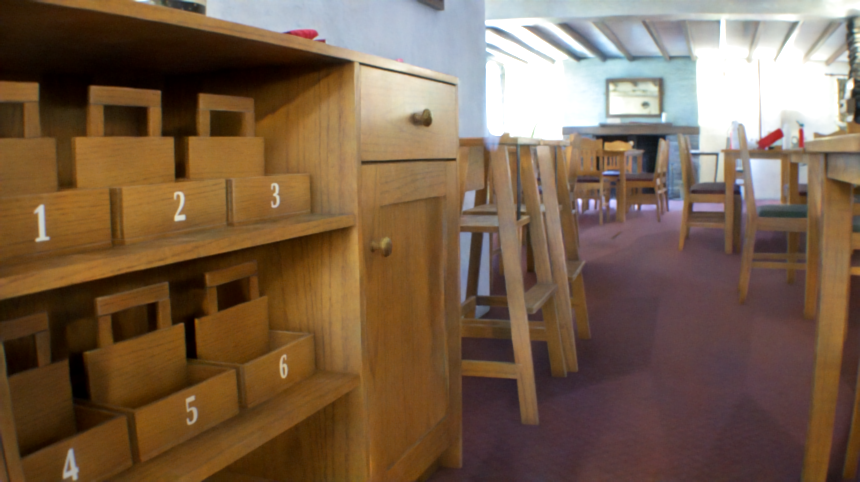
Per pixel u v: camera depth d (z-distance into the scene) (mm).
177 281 1414
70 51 948
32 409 816
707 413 2117
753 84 11754
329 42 2155
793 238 4121
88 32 821
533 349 2933
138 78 1343
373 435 1347
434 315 1647
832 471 1617
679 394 2310
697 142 11930
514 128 13148
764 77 11681
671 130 12038
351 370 1308
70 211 782
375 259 1346
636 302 3797
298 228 1108
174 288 1418
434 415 1659
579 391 2390
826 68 11442
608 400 2288
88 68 1142
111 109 1338
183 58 1115
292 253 1324
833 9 6309
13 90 783
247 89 1324
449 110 1686
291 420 1092
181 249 859
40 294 1183
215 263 1380
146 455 897
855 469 1552
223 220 1061
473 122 3396
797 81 11633
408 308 1511
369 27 2391
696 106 11872
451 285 1720
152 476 849
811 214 3188
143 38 902
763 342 2887
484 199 3072
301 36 1134
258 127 1324
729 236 5478
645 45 10828
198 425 1000
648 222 8099
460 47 3215
